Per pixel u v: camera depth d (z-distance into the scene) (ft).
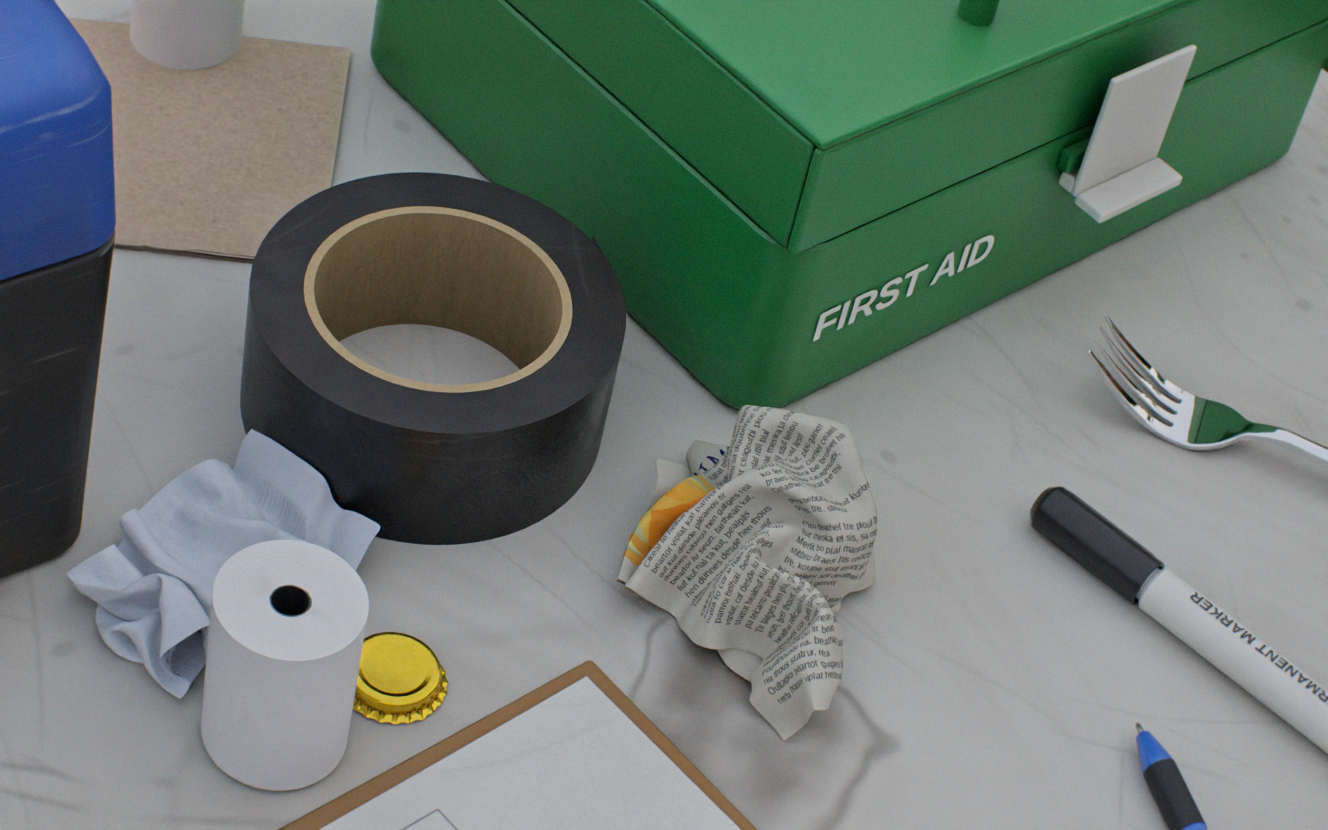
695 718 2.425
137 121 2.889
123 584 2.383
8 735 2.262
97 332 2.225
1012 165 2.725
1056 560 2.657
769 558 2.460
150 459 2.534
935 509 2.680
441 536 2.515
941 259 2.754
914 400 2.793
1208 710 2.543
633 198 2.708
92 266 2.150
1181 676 2.570
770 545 2.455
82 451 2.328
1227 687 2.570
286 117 2.937
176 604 2.300
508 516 2.528
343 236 2.585
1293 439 2.794
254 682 2.169
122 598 2.340
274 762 2.241
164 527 2.463
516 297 2.671
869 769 2.417
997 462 2.747
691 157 2.605
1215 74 2.922
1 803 2.207
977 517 2.682
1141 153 2.846
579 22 2.669
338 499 2.497
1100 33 2.668
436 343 2.725
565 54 2.716
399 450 2.430
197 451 2.554
